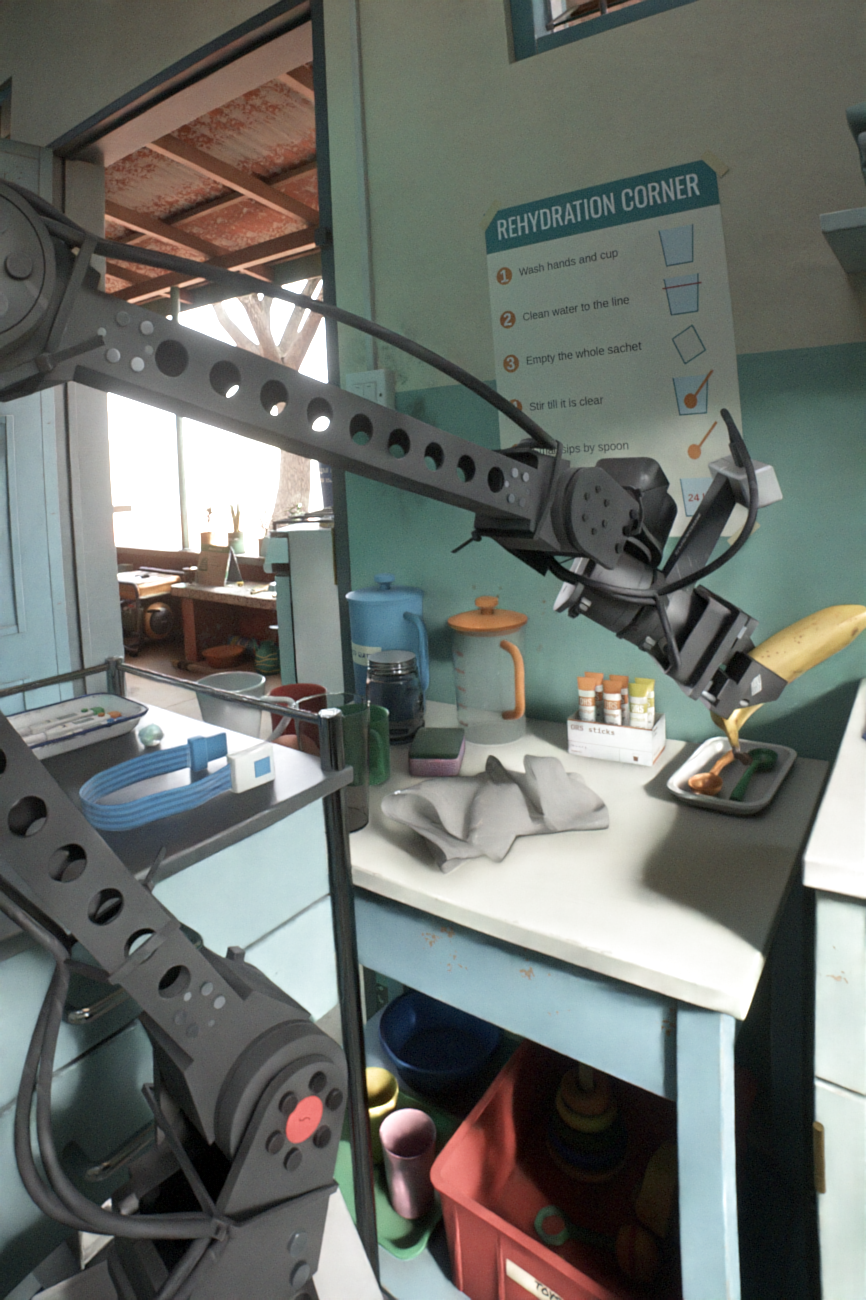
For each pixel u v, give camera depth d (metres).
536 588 1.137
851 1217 0.484
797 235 0.898
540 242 1.120
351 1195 0.866
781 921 0.855
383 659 1.068
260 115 3.333
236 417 0.338
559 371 1.107
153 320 0.313
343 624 1.375
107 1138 0.489
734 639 0.501
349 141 1.347
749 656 0.518
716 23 0.945
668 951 0.559
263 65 1.658
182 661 4.178
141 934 0.321
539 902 0.646
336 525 1.381
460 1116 0.981
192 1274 0.263
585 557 0.534
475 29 1.178
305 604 2.456
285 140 3.556
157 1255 0.290
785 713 0.915
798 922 0.842
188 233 4.566
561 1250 0.784
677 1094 0.547
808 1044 0.886
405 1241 0.806
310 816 0.681
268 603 3.876
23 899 0.296
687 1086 0.542
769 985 0.918
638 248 1.028
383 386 1.272
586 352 1.080
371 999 1.357
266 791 0.655
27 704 1.860
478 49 1.176
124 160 3.784
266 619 4.427
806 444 0.900
